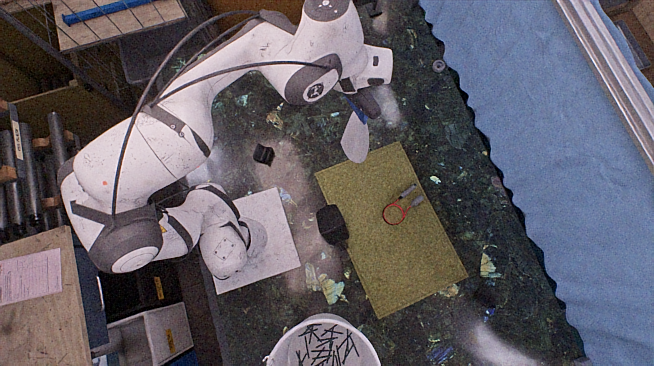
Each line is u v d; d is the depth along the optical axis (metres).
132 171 0.438
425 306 1.140
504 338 1.116
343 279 1.160
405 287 1.150
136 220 0.479
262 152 1.247
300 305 1.140
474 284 1.156
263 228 1.170
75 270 1.091
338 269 1.168
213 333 1.891
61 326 1.038
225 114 1.304
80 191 0.492
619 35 0.697
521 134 1.064
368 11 1.400
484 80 1.176
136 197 0.472
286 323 1.127
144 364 1.652
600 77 0.702
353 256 1.174
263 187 1.236
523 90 1.001
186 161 0.472
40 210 1.398
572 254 1.041
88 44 1.403
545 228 1.096
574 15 0.714
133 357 1.849
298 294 1.149
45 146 1.497
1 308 1.050
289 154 1.266
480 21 1.091
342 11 0.469
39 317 1.044
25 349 1.023
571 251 1.043
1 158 1.464
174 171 0.470
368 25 1.398
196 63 0.523
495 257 1.178
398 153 1.263
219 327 1.127
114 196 0.417
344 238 1.122
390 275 1.159
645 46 1.292
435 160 1.261
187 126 0.457
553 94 0.912
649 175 0.727
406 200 1.221
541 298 1.146
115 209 0.437
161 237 0.526
